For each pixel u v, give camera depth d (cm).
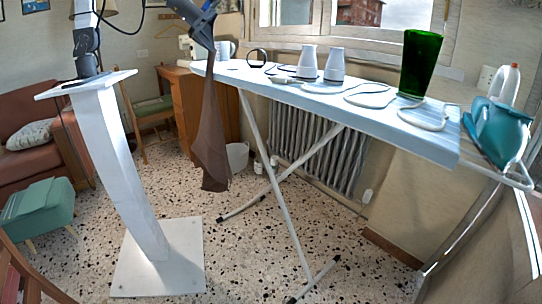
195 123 139.3
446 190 61.1
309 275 75.2
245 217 113.5
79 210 101.0
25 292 24.7
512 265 21.9
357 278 77.8
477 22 38.7
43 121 97.2
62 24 110.4
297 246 75.0
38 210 62.2
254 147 164.9
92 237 86.0
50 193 72.5
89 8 35.6
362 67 90.1
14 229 52.4
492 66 39.4
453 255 57.4
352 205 118.7
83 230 88.5
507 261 24.3
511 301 15.4
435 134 21.5
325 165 112.4
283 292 73.9
